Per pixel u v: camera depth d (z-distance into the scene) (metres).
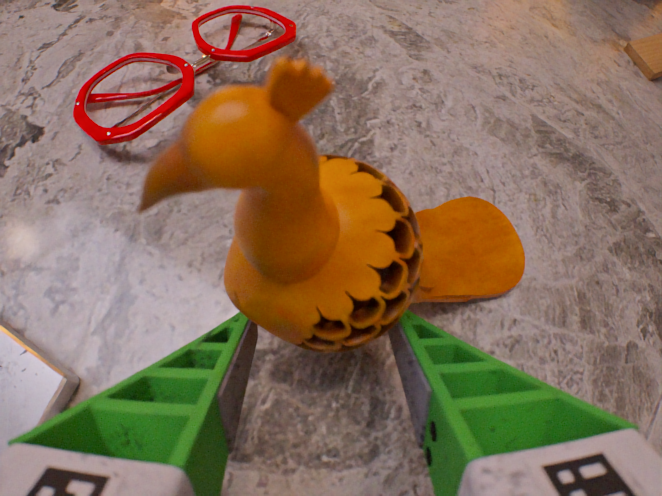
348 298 0.085
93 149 0.179
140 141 0.186
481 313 0.185
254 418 0.145
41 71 0.193
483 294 0.178
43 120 0.179
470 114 0.245
